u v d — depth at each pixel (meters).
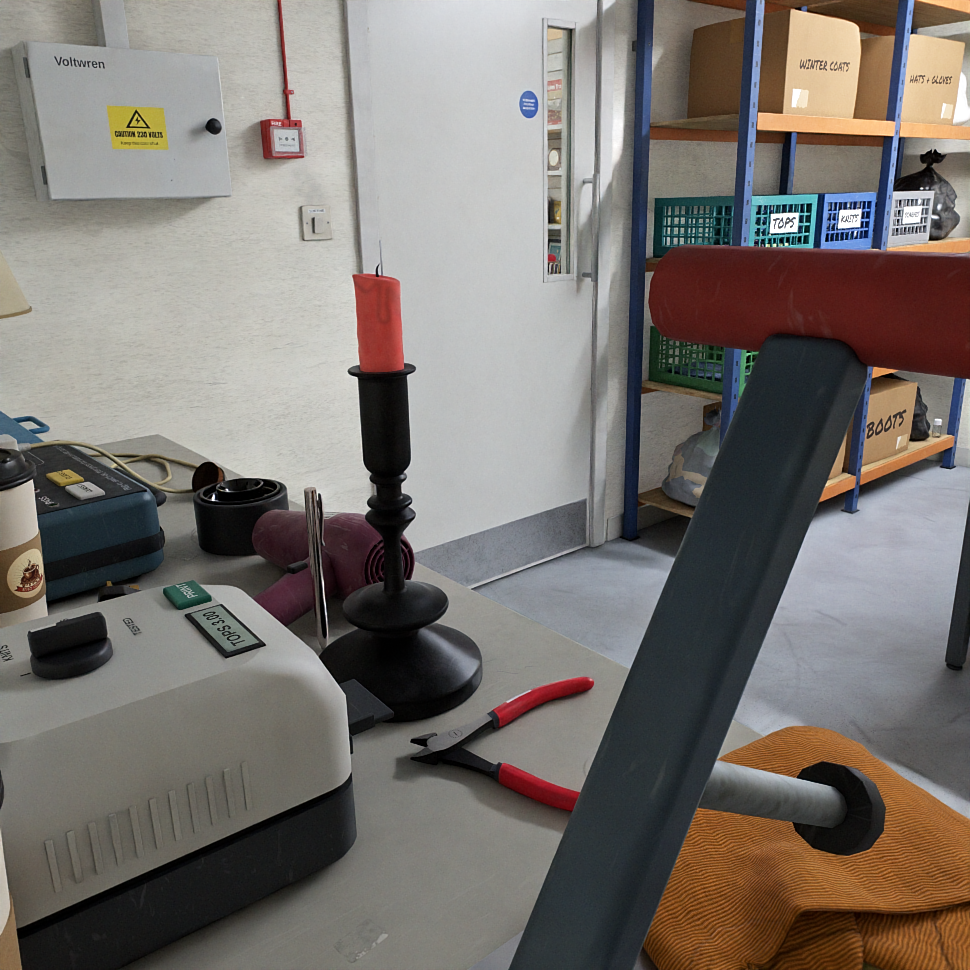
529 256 2.806
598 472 3.224
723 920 0.415
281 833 0.463
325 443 2.477
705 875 0.438
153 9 1.950
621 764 0.190
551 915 0.190
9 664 0.448
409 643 0.662
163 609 0.505
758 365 0.201
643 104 2.897
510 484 2.975
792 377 0.194
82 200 1.898
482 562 2.971
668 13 2.959
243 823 0.447
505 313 2.795
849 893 0.414
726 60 2.874
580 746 0.602
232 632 0.472
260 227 2.217
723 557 0.190
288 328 2.327
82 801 0.394
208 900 0.445
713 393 3.020
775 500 0.187
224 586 0.555
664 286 0.223
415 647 0.661
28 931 0.395
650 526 3.499
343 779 0.481
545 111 2.714
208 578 0.886
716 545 0.192
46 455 0.995
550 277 2.879
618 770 0.190
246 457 2.332
